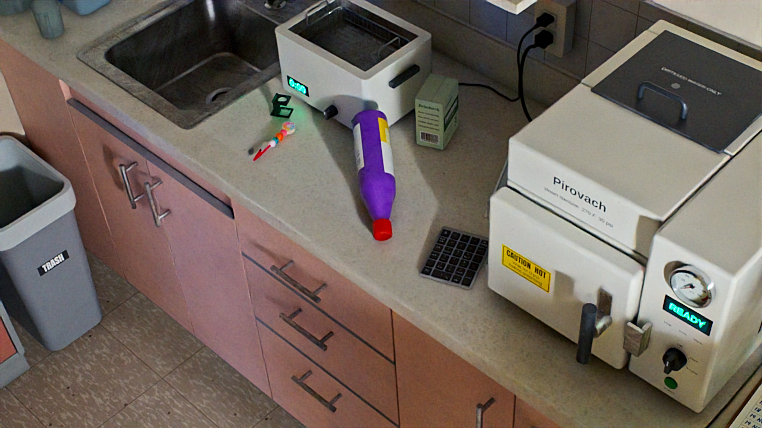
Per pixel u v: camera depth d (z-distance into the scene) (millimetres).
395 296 1895
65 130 2687
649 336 1637
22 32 2530
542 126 1682
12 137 2849
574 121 1687
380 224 1970
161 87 2631
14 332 2830
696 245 1487
